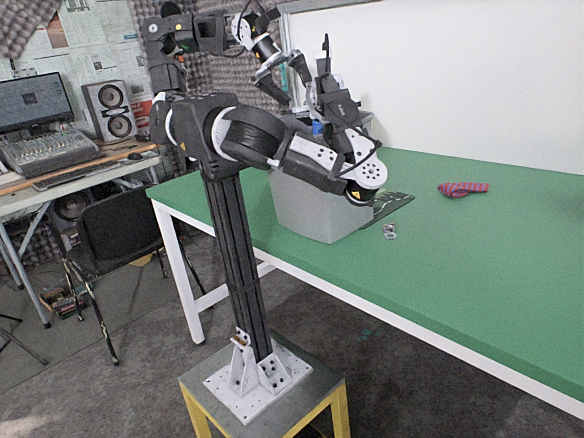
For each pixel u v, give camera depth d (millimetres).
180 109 838
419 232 1107
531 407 1517
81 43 2909
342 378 1141
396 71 1637
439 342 826
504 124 1411
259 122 731
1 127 2588
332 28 1785
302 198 1094
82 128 3043
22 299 2643
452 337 782
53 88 2728
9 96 2579
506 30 1300
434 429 1489
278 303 2270
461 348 789
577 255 925
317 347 1932
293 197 1121
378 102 1755
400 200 1294
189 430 1617
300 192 1089
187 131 852
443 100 1539
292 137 774
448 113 1544
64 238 2597
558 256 930
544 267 901
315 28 1853
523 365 690
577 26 1166
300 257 1070
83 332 2254
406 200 1288
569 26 1179
